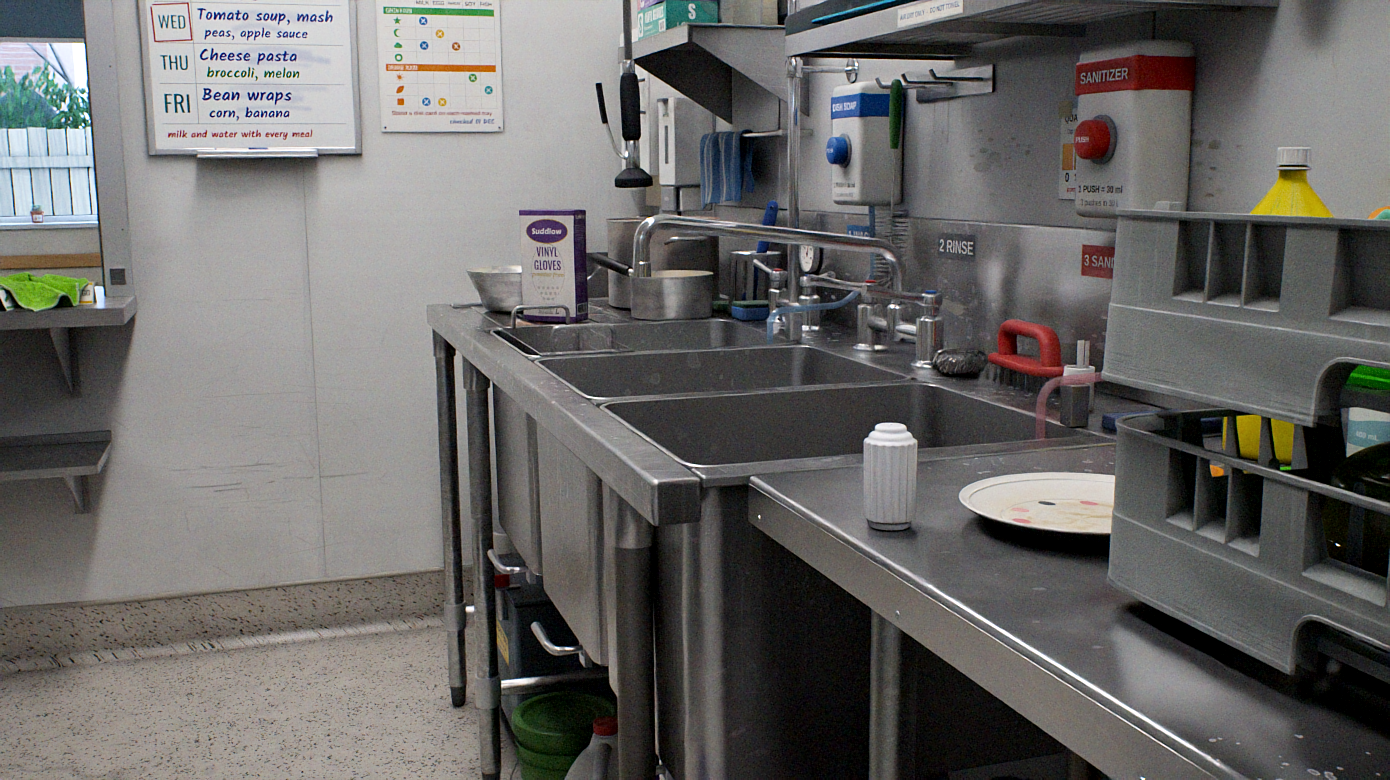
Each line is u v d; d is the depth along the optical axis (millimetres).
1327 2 1315
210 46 3158
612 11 3456
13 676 3197
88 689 3114
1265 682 723
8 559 3207
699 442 1677
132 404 3240
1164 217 767
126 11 3101
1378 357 629
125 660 3299
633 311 2609
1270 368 693
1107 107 1532
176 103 3155
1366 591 649
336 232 3327
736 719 1326
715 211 3061
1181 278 764
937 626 886
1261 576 713
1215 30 1473
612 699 2479
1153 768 669
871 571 981
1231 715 680
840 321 2425
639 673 1415
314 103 3252
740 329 2456
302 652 3351
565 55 3436
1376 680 724
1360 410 1187
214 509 3339
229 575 3376
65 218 6944
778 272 2459
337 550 3451
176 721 2928
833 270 2441
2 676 3197
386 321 3400
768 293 2479
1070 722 739
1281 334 686
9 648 3235
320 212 3308
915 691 1157
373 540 3477
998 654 811
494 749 2545
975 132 1984
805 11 1946
